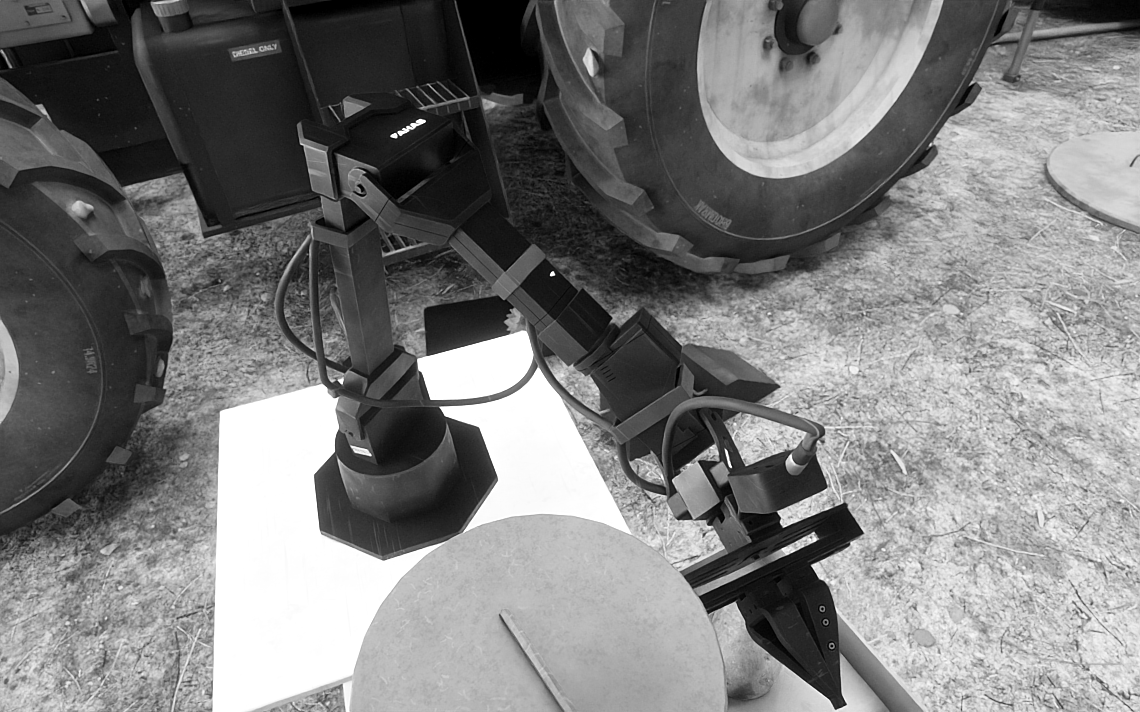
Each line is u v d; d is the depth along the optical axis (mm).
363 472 719
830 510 494
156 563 1732
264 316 2517
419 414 774
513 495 791
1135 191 2824
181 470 1967
